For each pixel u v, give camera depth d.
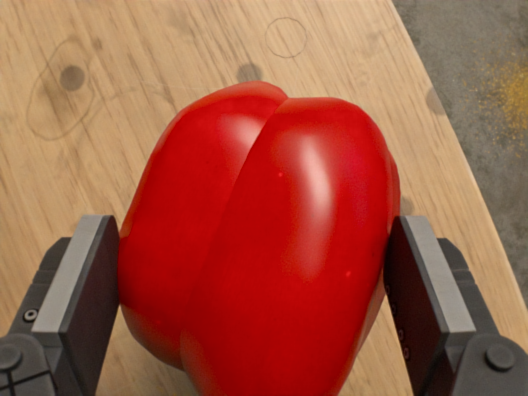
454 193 0.216
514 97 1.160
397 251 0.112
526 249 1.147
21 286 0.202
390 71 0.216
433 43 1.152
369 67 0.215
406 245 0.105
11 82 0.205
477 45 1.160
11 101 0.205
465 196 0.216
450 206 0.215
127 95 0.208
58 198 0.205
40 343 0.078
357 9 0.216
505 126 1.156
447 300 0.089
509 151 1.154
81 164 0.206
